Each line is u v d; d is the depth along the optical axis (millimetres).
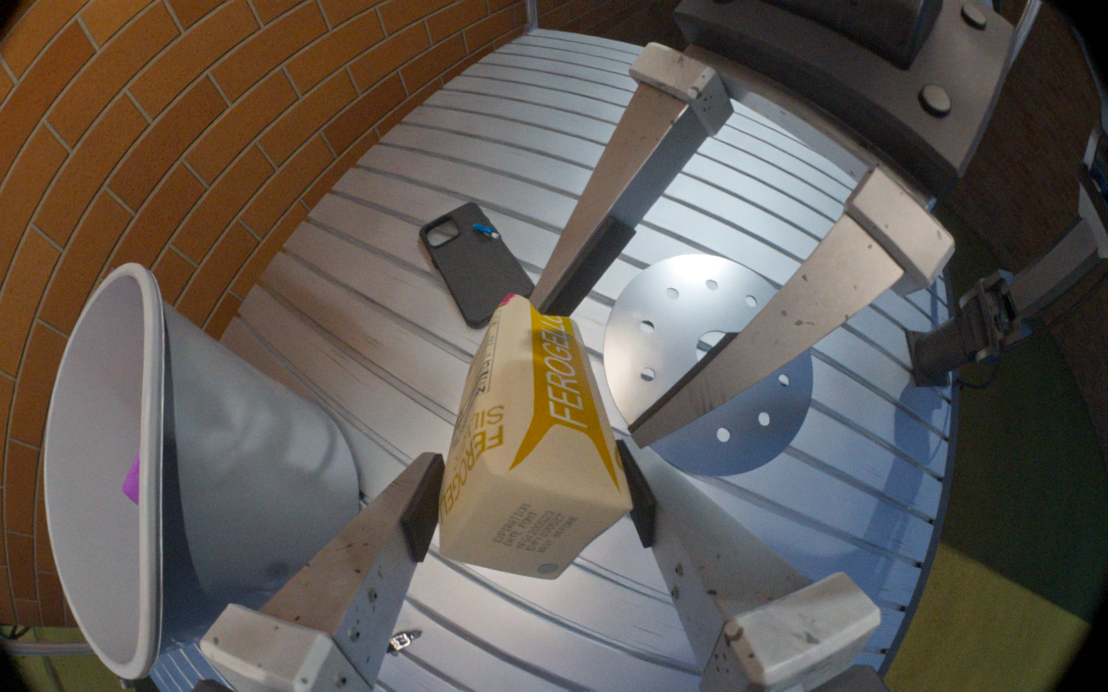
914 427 276
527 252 390
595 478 70
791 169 433
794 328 55
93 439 136
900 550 223
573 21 921
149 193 259
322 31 362
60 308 163
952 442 258
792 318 55
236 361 197
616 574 265
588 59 569
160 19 127
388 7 427
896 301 340
